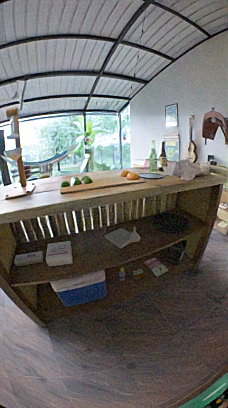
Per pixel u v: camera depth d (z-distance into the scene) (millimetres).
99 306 884
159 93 2687
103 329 782
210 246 1580
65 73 2135
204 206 1089
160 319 833
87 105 3961
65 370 416
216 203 941
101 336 724
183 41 1200
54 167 10068
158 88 2648
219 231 1860
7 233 752
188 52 1427
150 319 846
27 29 583
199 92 1758
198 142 2206
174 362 459
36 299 869
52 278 631
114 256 804
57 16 535
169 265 1248
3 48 709
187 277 1199
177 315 838
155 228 1068
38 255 740
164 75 2299
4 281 498
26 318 765
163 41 1326
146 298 1043
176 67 1901
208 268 1250
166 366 443
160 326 773
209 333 599
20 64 1413
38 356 472
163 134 3032
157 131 3198
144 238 958
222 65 1048
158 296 1048
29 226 895
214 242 1640
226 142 1653
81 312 828
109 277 1162
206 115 1431
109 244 911
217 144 1846
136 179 708
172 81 2189
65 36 1043
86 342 667
